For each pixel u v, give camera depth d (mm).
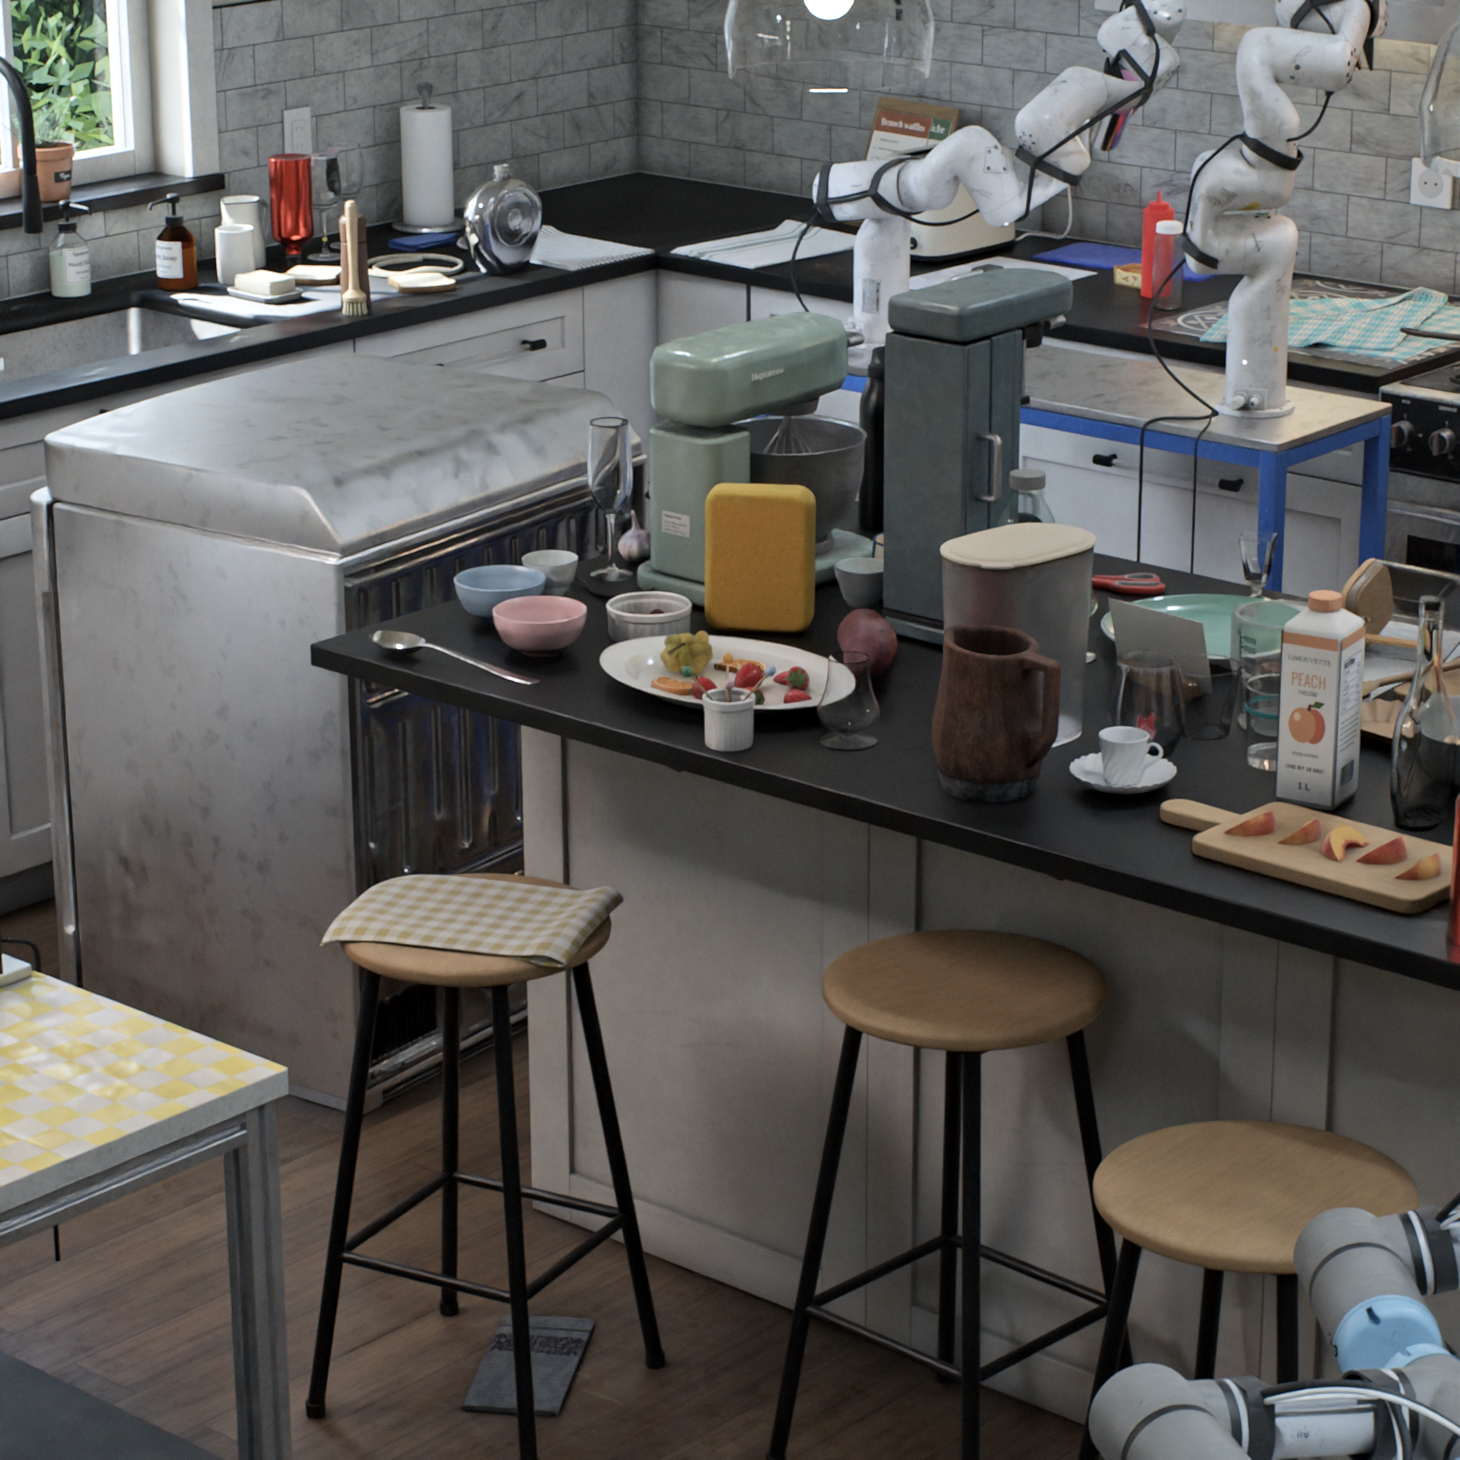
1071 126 6207
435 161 7505
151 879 5846
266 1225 4199
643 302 7363
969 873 4758
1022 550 4420
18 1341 5083
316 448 5690
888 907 4851
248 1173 4153
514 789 5905
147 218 7179
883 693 4719
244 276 6952
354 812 5606
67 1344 5074
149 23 7212
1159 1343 4737
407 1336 5089
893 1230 4984
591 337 7273
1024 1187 4824
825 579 5156
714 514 4915
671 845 5099
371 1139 5685
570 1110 5357
